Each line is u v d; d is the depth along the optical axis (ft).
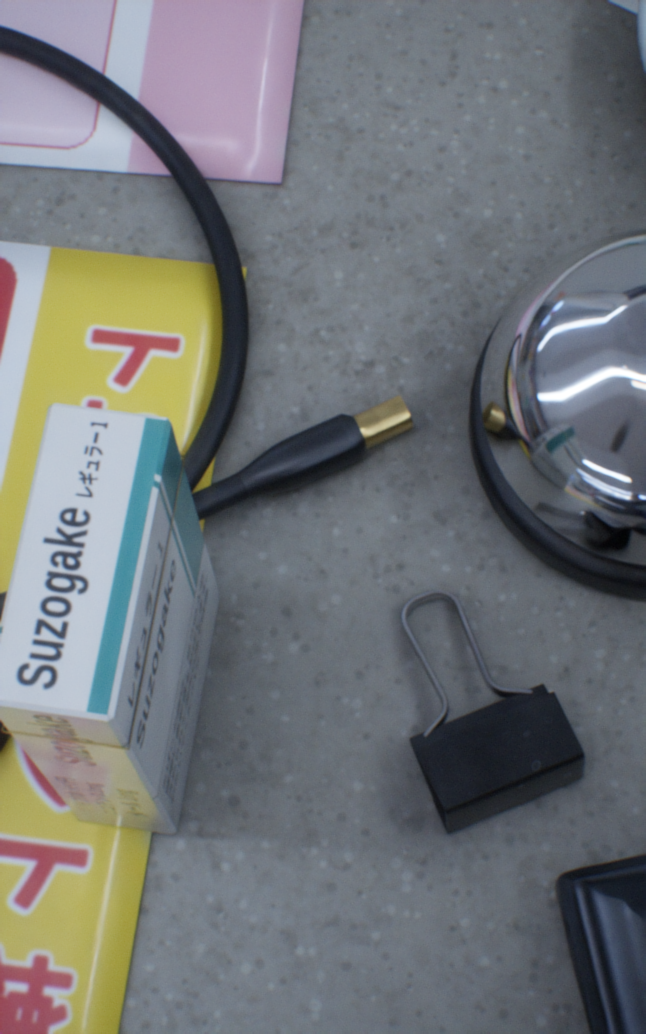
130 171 1.565
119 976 1.341
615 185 1.550
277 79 1.590
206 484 1.467
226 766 1.396
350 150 1.570
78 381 1.501
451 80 1.590
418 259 1.533
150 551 1.111
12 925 1.356
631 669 1.410
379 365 1.502
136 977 1.346
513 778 1.332
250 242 1.544
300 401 1.494
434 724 1.376
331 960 1.345
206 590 1.359
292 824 1.379
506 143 1.567
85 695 1.066
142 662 1.133
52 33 1.613
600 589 1.433
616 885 1.294
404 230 1.543
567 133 1.569
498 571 1.440
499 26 1.606
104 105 1.575
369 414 1.455
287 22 1.609
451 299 1.520
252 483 1.438
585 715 1.400
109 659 1.072
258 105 1.582
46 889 1.364
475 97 1.583
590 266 1.376
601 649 1.416
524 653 1.417
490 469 1.425
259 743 1.401
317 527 1.457
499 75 1.590
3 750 1.400
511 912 1.352
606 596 1.430
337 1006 1.334
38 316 1.522
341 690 1.412
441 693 1.386
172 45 1.605
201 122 1.578
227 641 1.428
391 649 1.422
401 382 1.497
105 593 1.086
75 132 1.579
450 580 1.439
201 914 1.359
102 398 1.495
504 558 1.444
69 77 1.579
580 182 1.552
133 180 1.567
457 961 1.342
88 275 1.533
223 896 1.363
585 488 1.339
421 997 1.334
